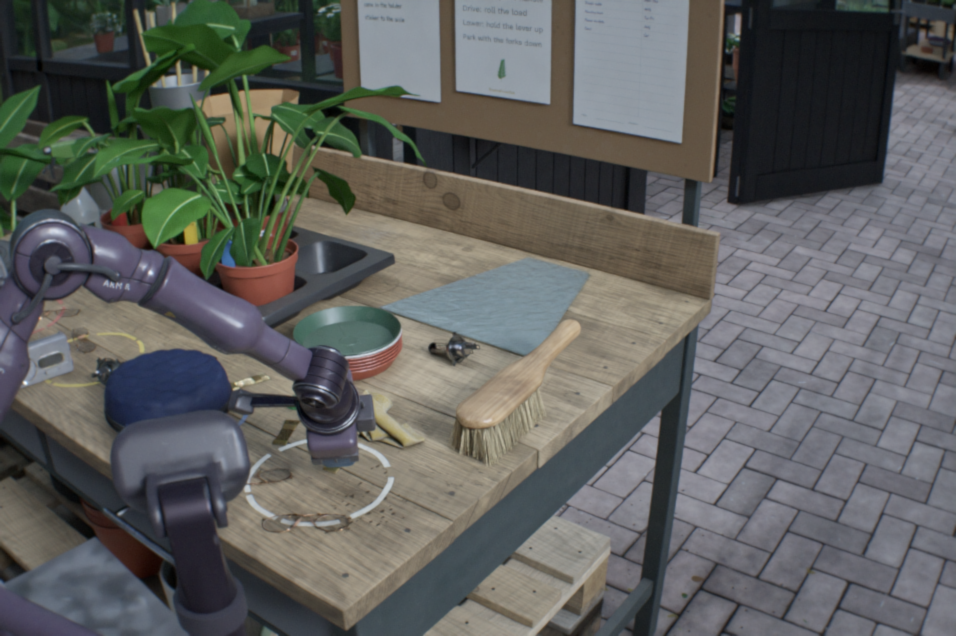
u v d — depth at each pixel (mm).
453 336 1344
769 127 4310
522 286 1596
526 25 1582
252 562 966
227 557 999
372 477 1097
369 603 922
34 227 705
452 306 1525
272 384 1301
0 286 727
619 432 1417
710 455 2517
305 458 1133
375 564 953
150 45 1424
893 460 2451
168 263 792
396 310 1513
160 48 1463
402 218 1912
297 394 901
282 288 1445
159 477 386
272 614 1058
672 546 2164
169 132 1422
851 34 4297
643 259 1598
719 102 4684
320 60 4543
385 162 1886
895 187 4813
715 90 1420
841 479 2381
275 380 1311
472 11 1638
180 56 1501
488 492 1073
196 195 1297
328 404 906
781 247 3946
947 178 5024
